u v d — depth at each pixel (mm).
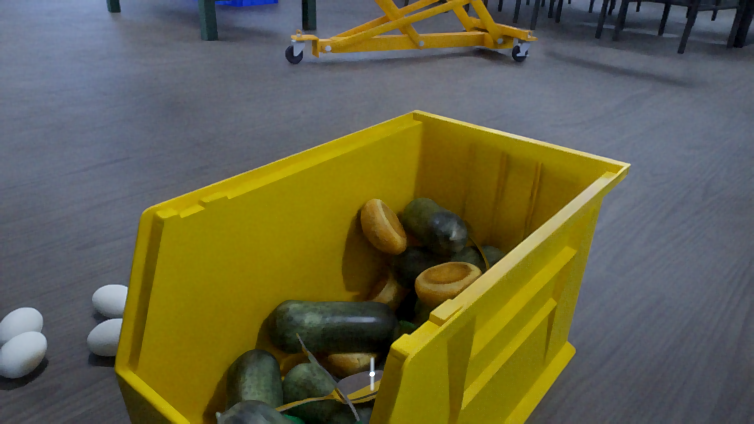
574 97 1822
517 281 459
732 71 2303
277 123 1462
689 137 1485
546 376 636
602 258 898
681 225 1015
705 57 2573
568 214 493
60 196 1028
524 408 593
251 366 536
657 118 1637
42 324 670
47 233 904
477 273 596
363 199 667
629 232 983
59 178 1099
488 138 668
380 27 2159
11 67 1905
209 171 1158
